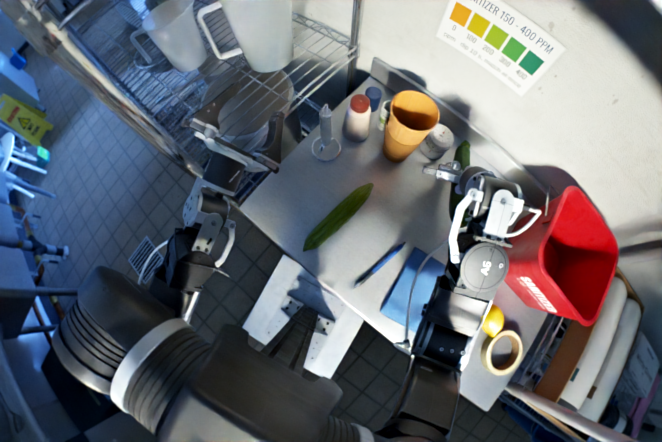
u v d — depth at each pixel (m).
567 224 0.411
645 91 0.174
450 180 0.396
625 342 0.326
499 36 0.306
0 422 0.302
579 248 0.411
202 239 0.341
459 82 0.446
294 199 0.522
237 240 1.388
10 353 0.702
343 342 0.821
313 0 0.507
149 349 0.152
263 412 0.136
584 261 0.395
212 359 0.166
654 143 0.200
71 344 0.134
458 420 1.109
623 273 0.391
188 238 0.371
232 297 1.311
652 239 0.280
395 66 0.534
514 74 0.339
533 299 0.405
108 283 0.164
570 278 0.407
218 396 0.127
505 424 1.075
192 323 1.272
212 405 0.119
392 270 0.484
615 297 0.359
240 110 0.672
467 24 0.330
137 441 0.666
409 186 0.526
